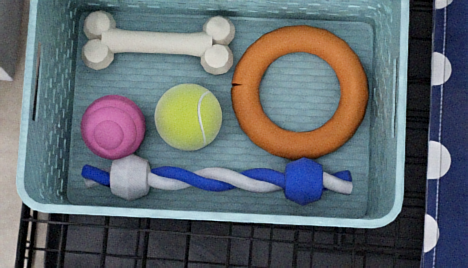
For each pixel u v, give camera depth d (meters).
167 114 1.140
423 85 1.288
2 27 1.237
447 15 1.188
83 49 1.190
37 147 1.087
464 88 1.173
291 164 1.158
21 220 1.190
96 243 1.266
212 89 1.205
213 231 1.265
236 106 1.177
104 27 1.186
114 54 1.214
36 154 1.085
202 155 1.195
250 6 1.182
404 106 1.048
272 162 1.192
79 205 1.140
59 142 1.159
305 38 1.182
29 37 1.068
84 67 1.213
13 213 1.288
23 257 1.203
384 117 1.114
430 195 1.154
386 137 1.098
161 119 1.146
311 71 1.205
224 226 1.266
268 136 1.167
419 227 1.260
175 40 1.185
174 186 1.165
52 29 1.123
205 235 1.182
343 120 1.168
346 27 1.211
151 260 1.261
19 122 1.306
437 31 1.183
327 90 1.201
